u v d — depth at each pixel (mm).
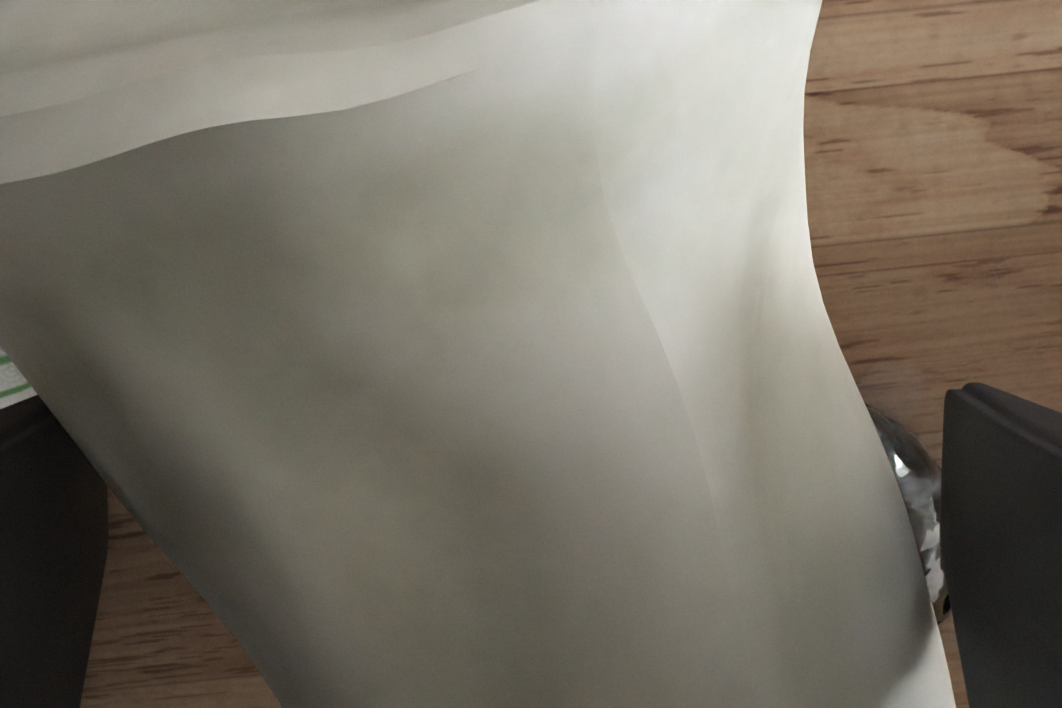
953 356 315
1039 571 99
